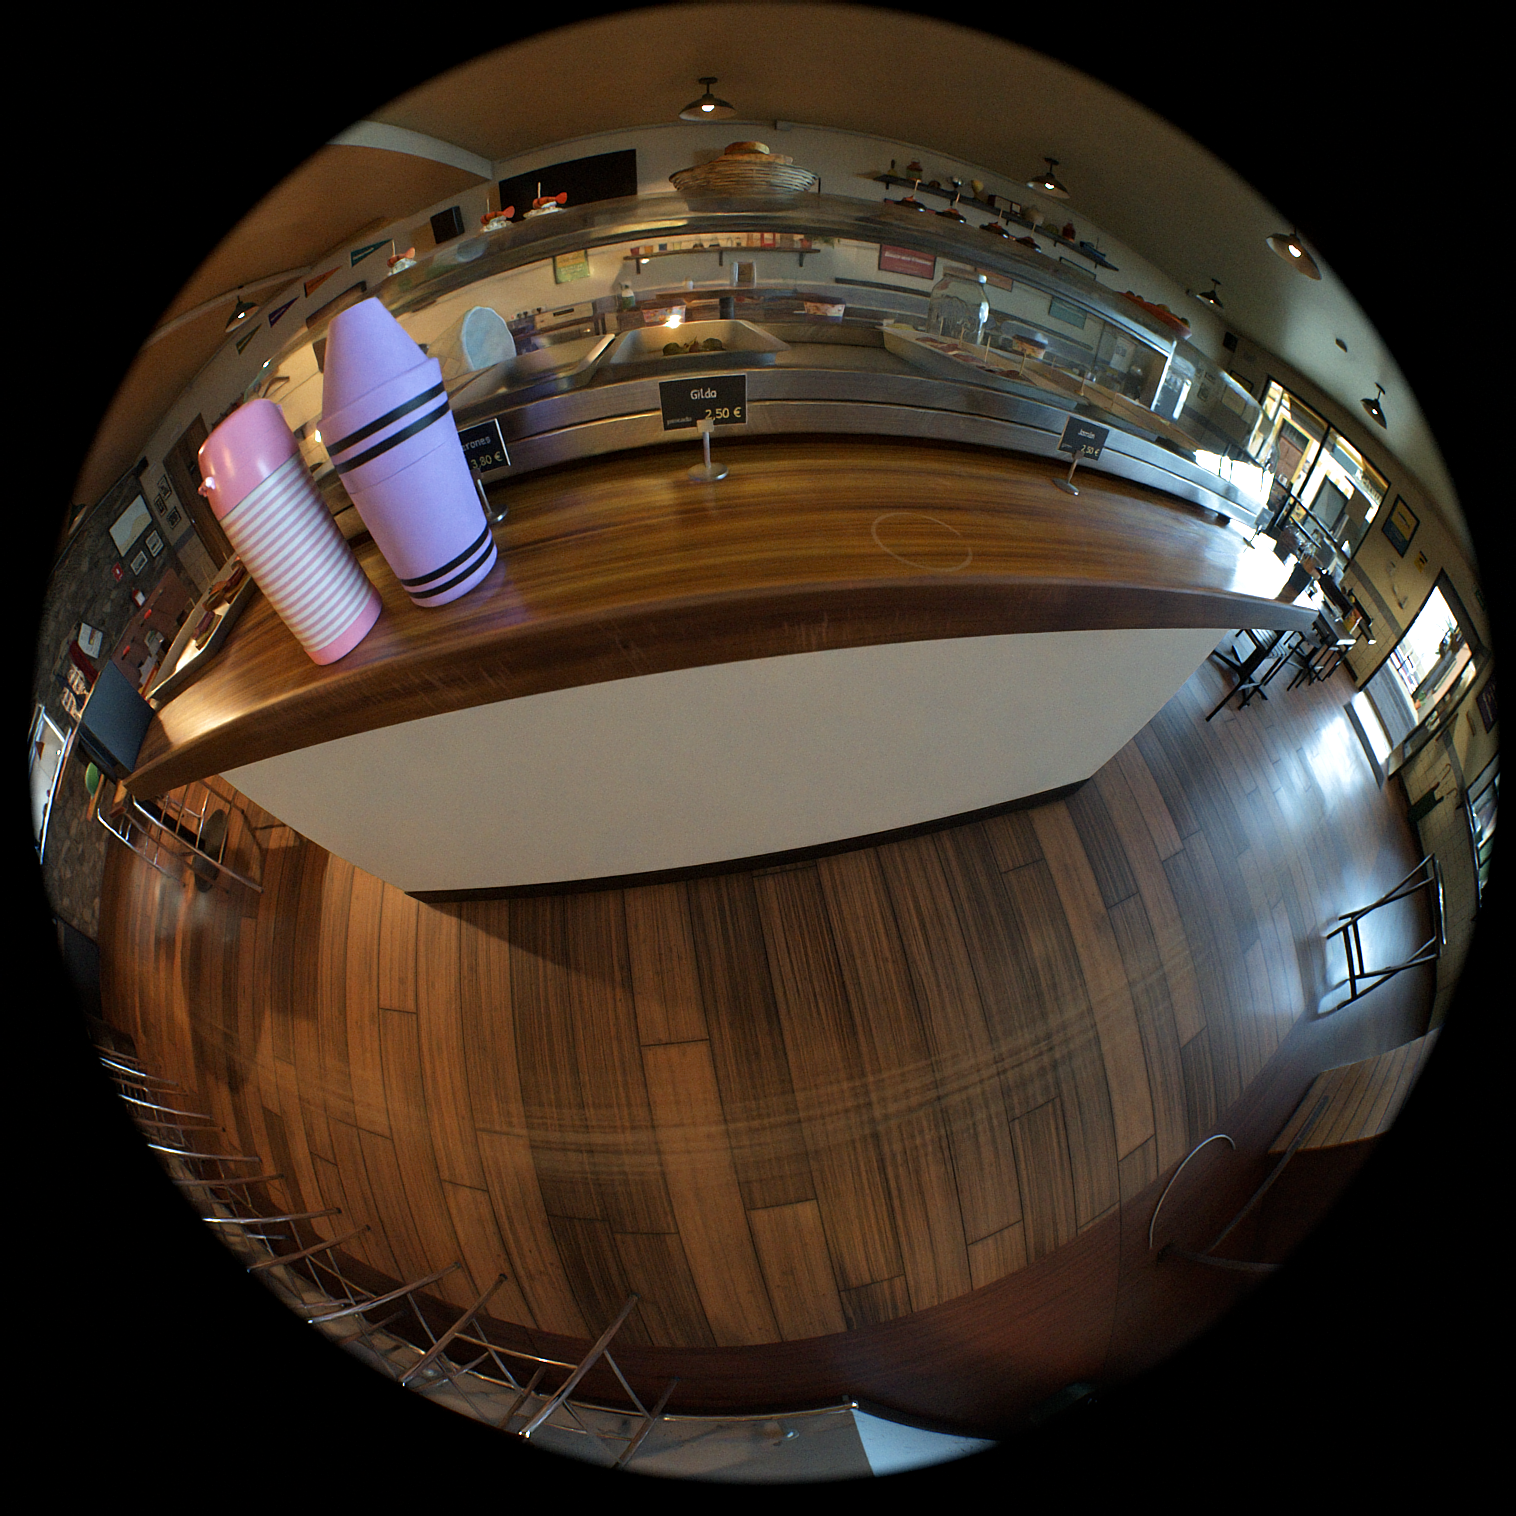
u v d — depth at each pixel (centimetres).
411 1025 80.7
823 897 106.6
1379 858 82.5
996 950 97.7
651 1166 69.8
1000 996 91.2
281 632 23.9
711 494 29.2
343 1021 76.0
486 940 96.7
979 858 111.2
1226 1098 57.3
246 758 22.2
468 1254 43.8
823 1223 62.0
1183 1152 52.1
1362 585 139.2
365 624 21.9
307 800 50.0
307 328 109.3
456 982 89.6
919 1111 77.2
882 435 37.3
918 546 26.1
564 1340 30.6
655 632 24.5
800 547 25.5
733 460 32.6
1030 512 30.5
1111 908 100.8
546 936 98.9
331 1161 46.5
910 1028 88.7
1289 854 100.8
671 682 47.7
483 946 95.7
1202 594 28.4
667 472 31.5
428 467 16.5
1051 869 108.5
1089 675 62.7
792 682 51.6
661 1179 68.0
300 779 45.3
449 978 89.8
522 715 46.9
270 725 20.7
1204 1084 63.7
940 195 144.8
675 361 28.8
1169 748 130.5
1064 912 101.6
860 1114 77.8
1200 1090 63.0
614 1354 30.3
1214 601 29.5
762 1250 57.6
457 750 49.4
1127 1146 60.5
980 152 87.6
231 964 71.4
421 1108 68.1
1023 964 95.1
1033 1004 89.1
